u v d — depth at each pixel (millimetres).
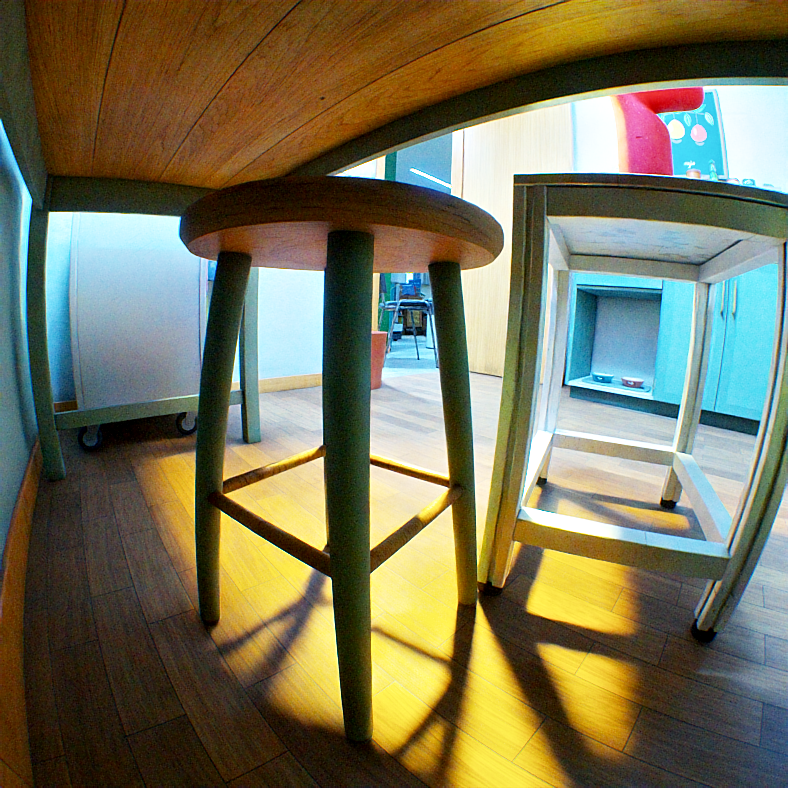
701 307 633
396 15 283
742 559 321
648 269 677
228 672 327
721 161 1414
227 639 375
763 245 324
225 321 330
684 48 232
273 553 565
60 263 1000
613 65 294
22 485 499
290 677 336
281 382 1778
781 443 291
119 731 213
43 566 403
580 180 355
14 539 364
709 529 422
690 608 411
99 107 370
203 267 1003
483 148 2337
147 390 950
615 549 398
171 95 395
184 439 1041
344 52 351
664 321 1500
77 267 747
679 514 689
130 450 911
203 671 320
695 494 519
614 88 304
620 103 458
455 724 289
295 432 1186
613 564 545
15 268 567
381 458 493
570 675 339
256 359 1029
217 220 220
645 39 247
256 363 1031
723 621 328
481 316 2558
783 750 152
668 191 318
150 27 242
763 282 1142
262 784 206
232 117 494
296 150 653
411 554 592
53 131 387
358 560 252
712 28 190
